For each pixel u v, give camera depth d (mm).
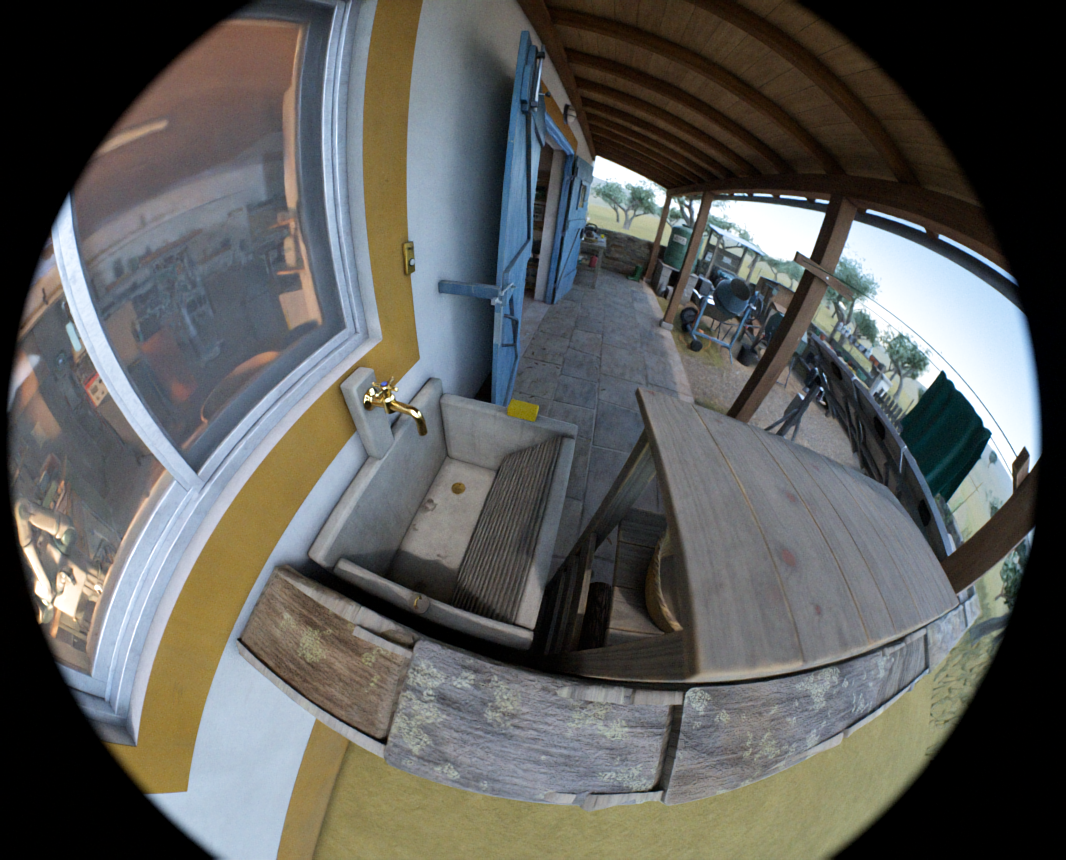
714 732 272
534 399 2311
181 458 244
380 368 702
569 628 604
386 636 400
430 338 928
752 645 132
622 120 1609
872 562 186
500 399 1488
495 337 1059
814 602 154
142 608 120
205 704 156
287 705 395
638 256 5412
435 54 254
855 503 307
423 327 859
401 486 888
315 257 457
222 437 333
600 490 1783
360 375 581
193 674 162
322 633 369
